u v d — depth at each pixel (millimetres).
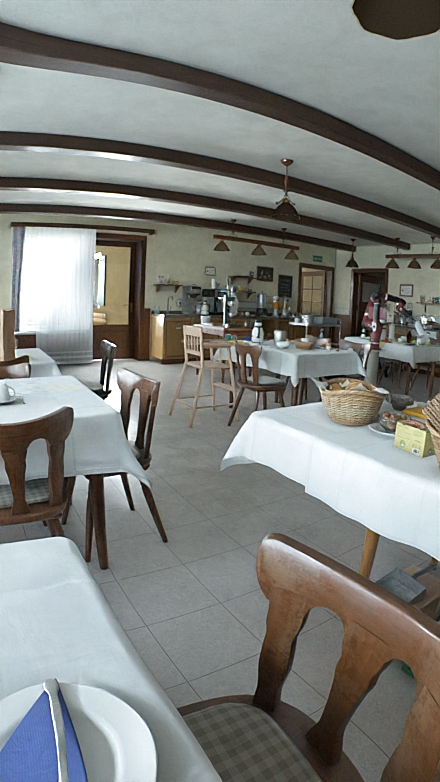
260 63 2154
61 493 1443
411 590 1326
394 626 491
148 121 3141
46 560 649
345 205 5351
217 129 3341
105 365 3587
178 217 7406
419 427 1237
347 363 4139
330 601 589
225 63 2173
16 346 3510
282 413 1730
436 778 355
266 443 1626
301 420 1636
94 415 1580
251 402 5179
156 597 1610
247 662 1259
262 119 3075
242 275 9133
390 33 984
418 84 2124
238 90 2415
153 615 1492
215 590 1687
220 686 1138
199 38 1878
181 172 4706
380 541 2085
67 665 422
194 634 1399
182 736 339
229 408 4848
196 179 5009
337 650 1305
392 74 2070
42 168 4238
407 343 5435
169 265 8200
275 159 4103
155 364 7814
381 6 933
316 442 1403
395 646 478
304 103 2700
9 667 397
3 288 6590
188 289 8113
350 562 1902
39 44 1717
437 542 994
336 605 580
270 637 648
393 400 1790
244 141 3621
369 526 1198
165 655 1272
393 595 528
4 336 2693
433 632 430
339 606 576
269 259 9444
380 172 4140
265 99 2534
